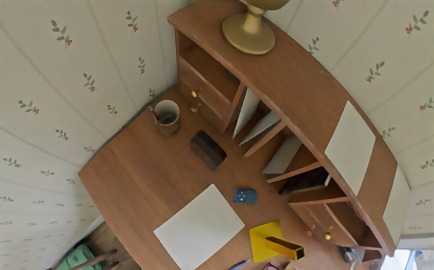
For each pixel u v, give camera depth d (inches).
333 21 9.63
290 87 11.03
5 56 6.32
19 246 16.87
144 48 15.98
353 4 7.51
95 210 33.94
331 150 9.40
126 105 19.95
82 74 12.39
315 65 12.03
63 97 12.16
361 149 9.45
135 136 20.85
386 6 5.49
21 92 8.61
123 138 20.70
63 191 19.96
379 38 7.16
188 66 17.08
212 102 17.92
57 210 21.32
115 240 26.28
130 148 20.30
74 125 15.12
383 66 7.89
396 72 7.08
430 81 4.62
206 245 16.66
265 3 8.46
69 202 22.98
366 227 10.92
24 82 8.44
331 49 11.19
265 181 19.31
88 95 14.35
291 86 11.07
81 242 35.57
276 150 20.69
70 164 18.08
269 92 10.79
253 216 17.86
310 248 16.14
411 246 8.53
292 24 12.82
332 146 9.50
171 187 18.88
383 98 9.01
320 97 10.90
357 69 10.06
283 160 17.52
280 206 18.22
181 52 17.11
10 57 6.66
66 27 8.80
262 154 20.48
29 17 6.34
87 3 8.82
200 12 13.52
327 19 9.95
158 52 17.93
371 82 9.44
